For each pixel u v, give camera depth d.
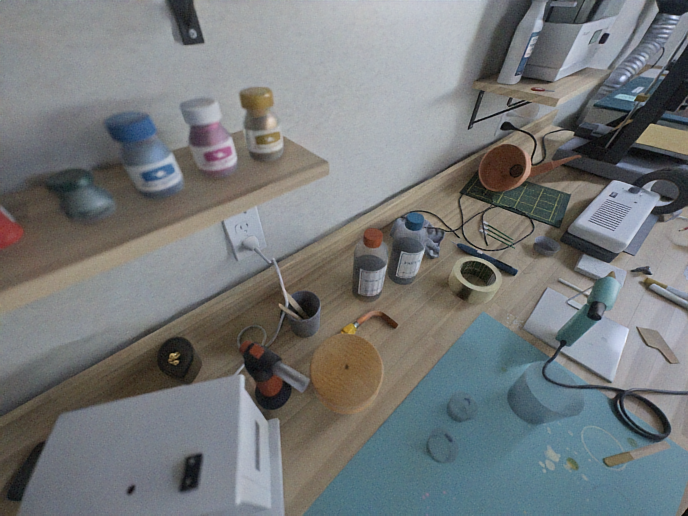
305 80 0.448
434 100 0.701
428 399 0.479
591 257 0.700
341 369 0.406
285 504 0.386
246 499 0.270
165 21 0.306
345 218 0.728
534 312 0.596
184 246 0.468
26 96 0.273
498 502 0.387
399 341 0.558
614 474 0.410
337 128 0.546
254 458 0.321
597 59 1.383
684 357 0.535
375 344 0.553
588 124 1.101
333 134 0.548
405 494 0.392
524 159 0.892
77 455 0.256
